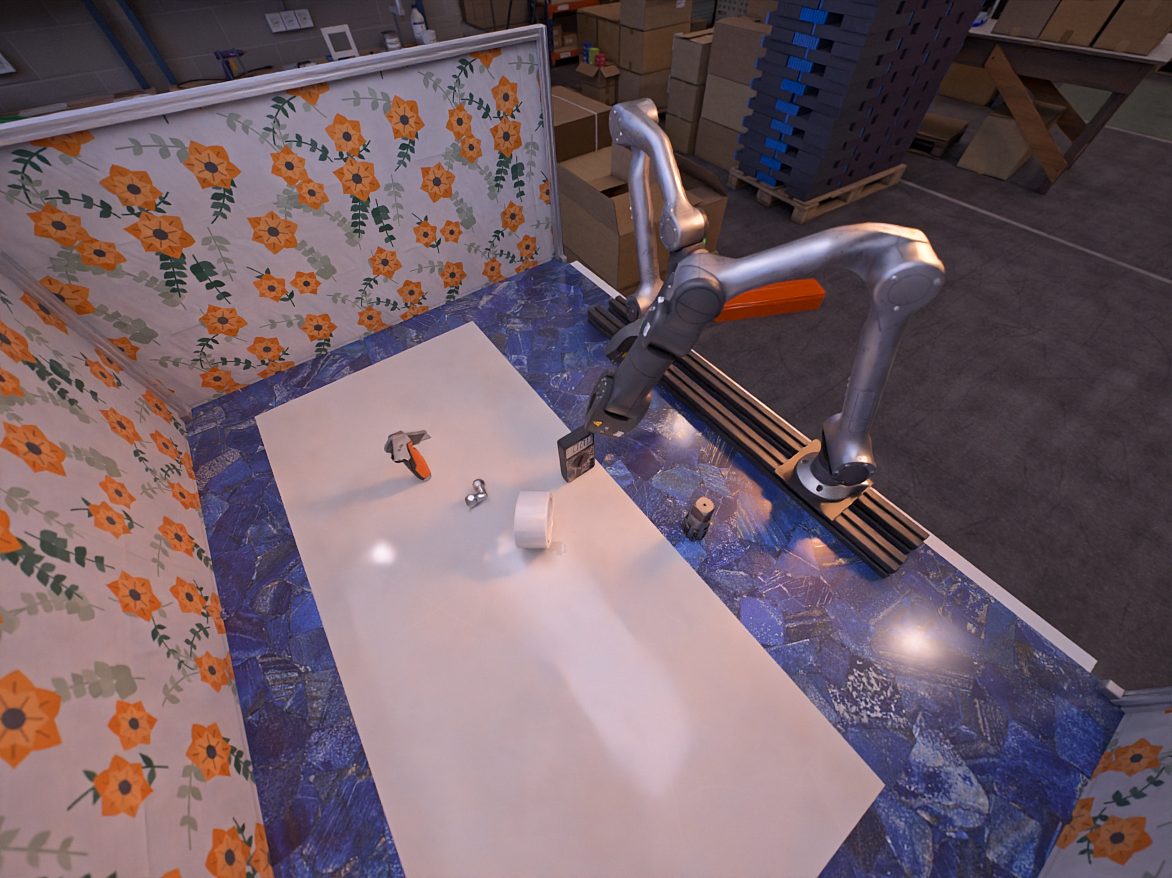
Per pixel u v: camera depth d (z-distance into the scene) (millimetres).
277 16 2760
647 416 991
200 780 529
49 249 734
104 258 781
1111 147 3969
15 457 540
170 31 2584
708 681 670
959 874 540
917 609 728
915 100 3052
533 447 943
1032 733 624
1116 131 4187
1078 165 3760
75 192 711
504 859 555
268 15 2736
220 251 873
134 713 498
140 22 2503
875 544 764
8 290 699
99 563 569
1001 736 622
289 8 2797
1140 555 1695
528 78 1005
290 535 831
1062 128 3668
